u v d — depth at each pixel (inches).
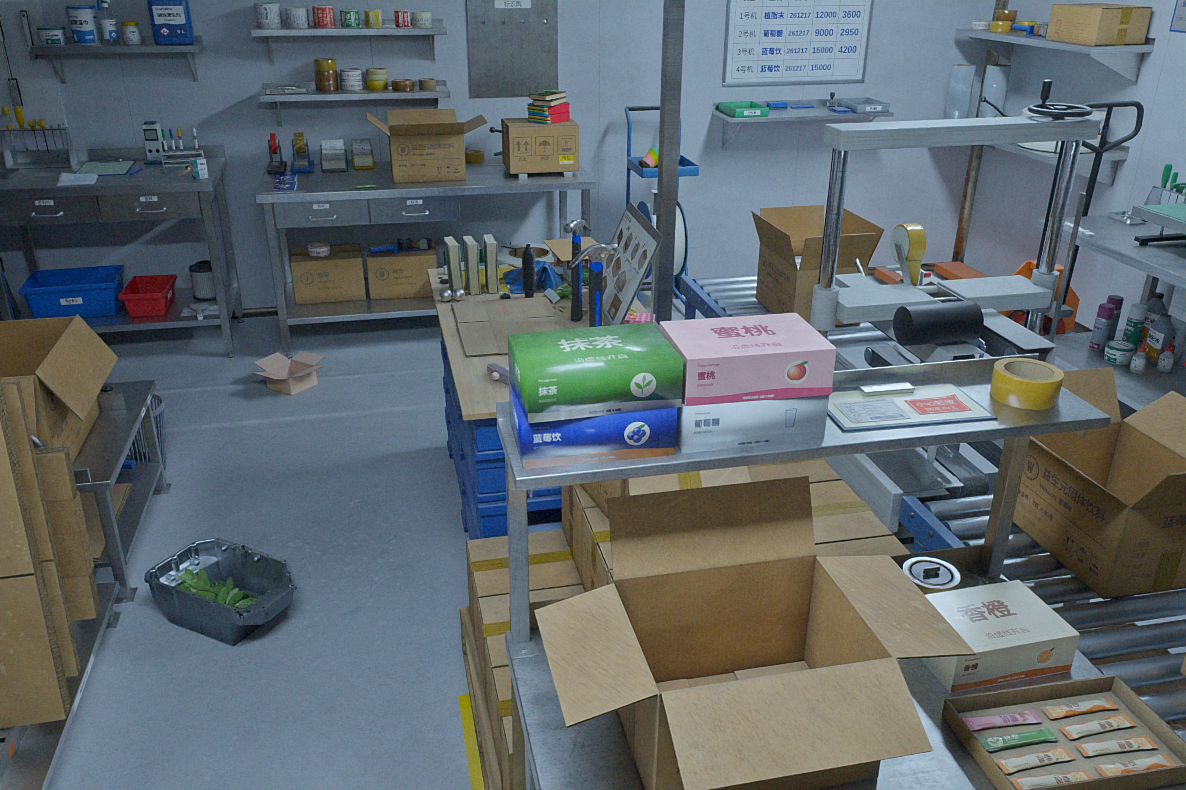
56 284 189.55
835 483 98.37
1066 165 103.91
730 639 63.36
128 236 197.14
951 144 98.40
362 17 190.20
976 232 233.37
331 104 195.32
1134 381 159.42
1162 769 55.79
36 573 86.71
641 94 207.85
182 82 188.03
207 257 202.07
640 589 60.13
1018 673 64.08
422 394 172.54
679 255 200.50
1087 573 80.28
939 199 233.31
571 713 50.93
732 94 212.13
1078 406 63.54
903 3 212.29
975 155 230.14
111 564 116.41
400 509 137.46
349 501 139.38
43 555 91.94
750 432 57.85
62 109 185.21
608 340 57.61
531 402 53.80
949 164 230.17
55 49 175.20
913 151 226.83
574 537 99.15
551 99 184.53
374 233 207.45
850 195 227.86
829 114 207.24
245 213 200.17
